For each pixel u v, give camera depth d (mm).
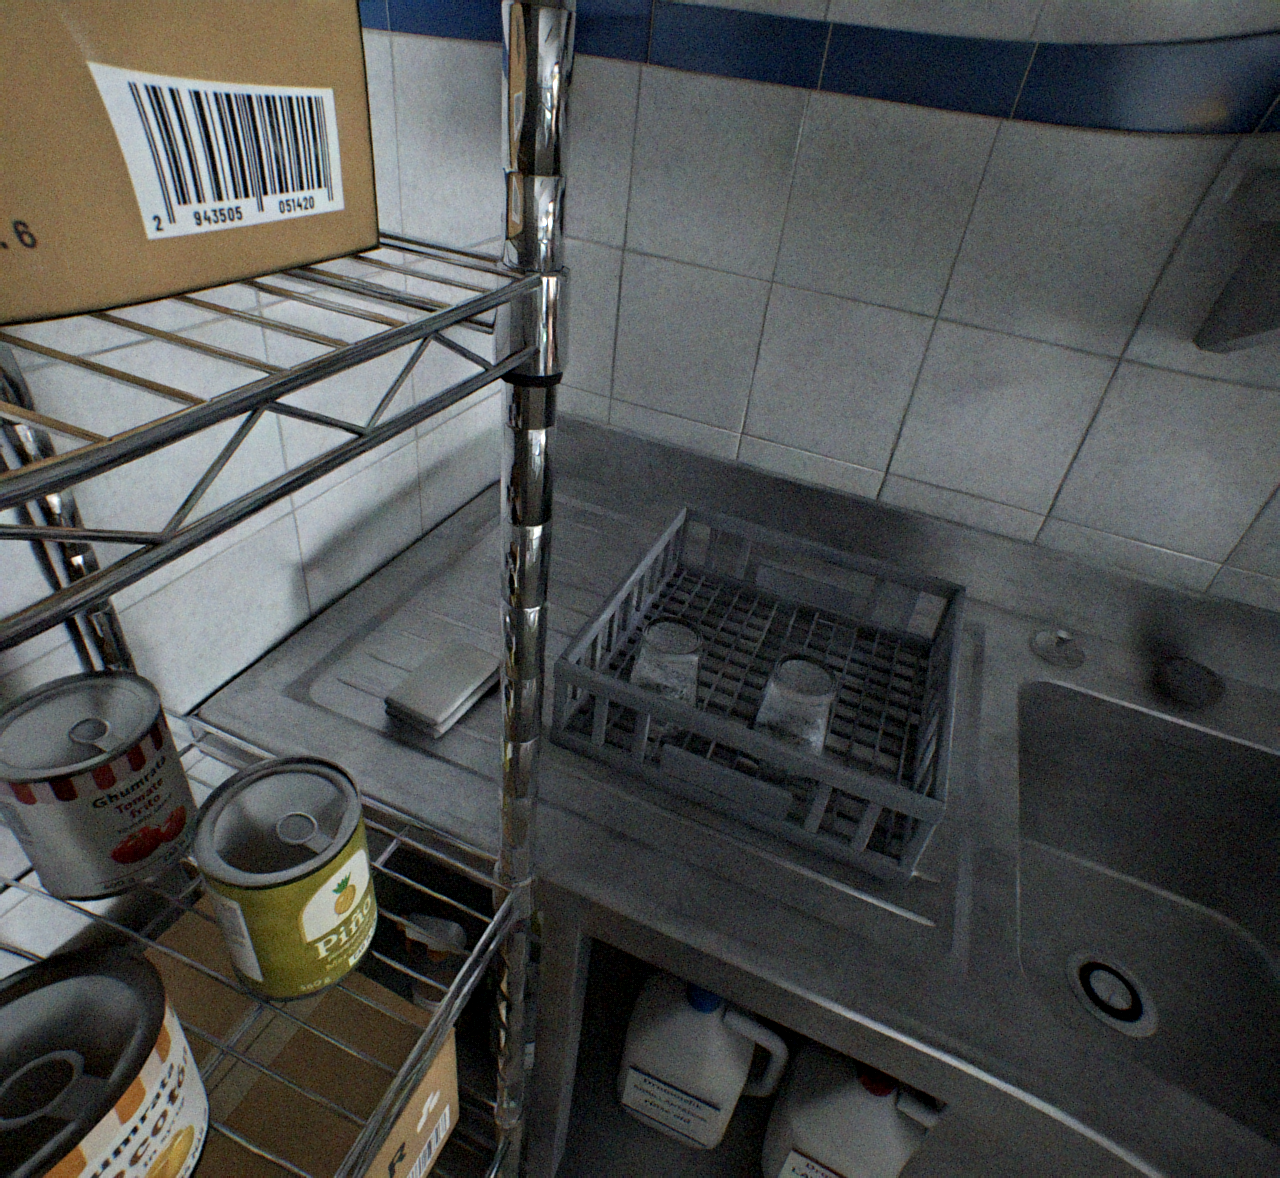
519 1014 636
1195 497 896
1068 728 942
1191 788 919
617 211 982
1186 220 777
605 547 1052
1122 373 861
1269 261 711
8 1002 342
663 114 905
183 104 214
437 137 807
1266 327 661
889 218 871
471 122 852
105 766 438
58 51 191
